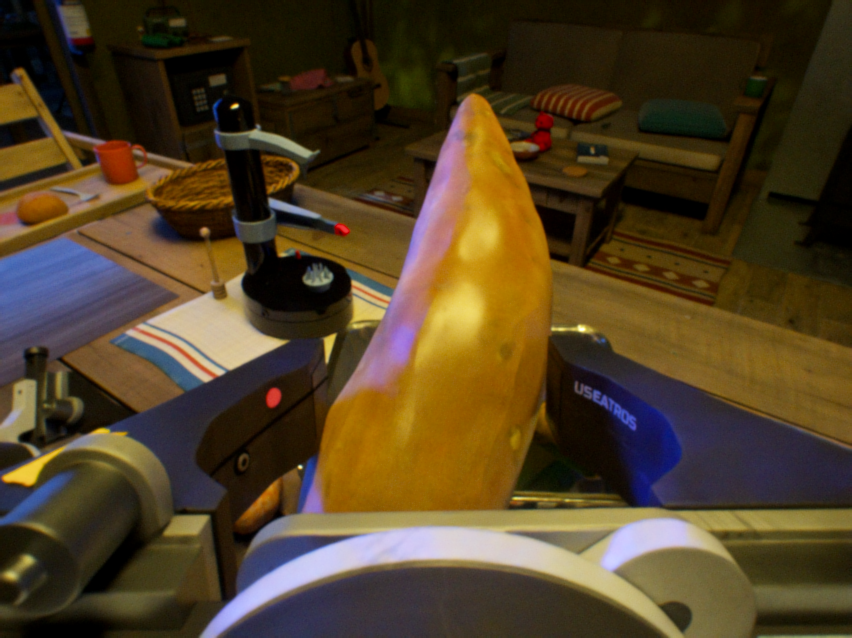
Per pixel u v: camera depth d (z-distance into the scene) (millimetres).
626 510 55
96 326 724
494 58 3429
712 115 2610
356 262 885
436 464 127
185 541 71
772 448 89
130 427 99
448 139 195
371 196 3036
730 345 706
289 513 490
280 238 950
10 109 1330
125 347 686
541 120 2294
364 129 3662
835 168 2491
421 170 2423
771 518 72
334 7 3872
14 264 861
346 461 131
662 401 107
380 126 4261
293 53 3697
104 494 65
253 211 670
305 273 748
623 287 825
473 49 3828
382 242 942
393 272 855
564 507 468
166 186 979
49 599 59
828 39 2598
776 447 89
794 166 2916
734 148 2460
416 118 4368
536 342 148
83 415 334
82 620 65
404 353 138
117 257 886
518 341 142
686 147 2595
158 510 71
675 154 2620
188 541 71
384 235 965
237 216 681
